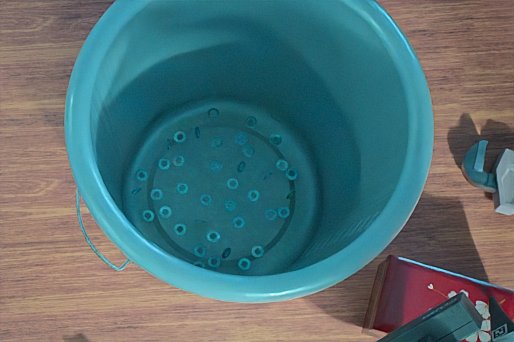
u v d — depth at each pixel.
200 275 0.755
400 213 0.765
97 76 0.802
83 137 0.780
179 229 1.033
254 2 0.865
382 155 0.847
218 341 1.012
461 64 1.079
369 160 0.882
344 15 0.825
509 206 1.016
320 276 0.754
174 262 0.758
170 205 1.039
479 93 1.071
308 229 1.033
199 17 0.883
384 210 0.771
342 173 0.964
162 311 1.019
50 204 1.044
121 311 1.019
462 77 1.075
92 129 0.806
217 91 1.046
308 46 0.902
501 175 1.027
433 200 1.045
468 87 1.073
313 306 1.020
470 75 1.076
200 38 0.923
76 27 1.089
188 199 1.040
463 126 1.063
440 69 1.077
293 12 0.864
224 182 1.045
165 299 1.022
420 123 0.781
